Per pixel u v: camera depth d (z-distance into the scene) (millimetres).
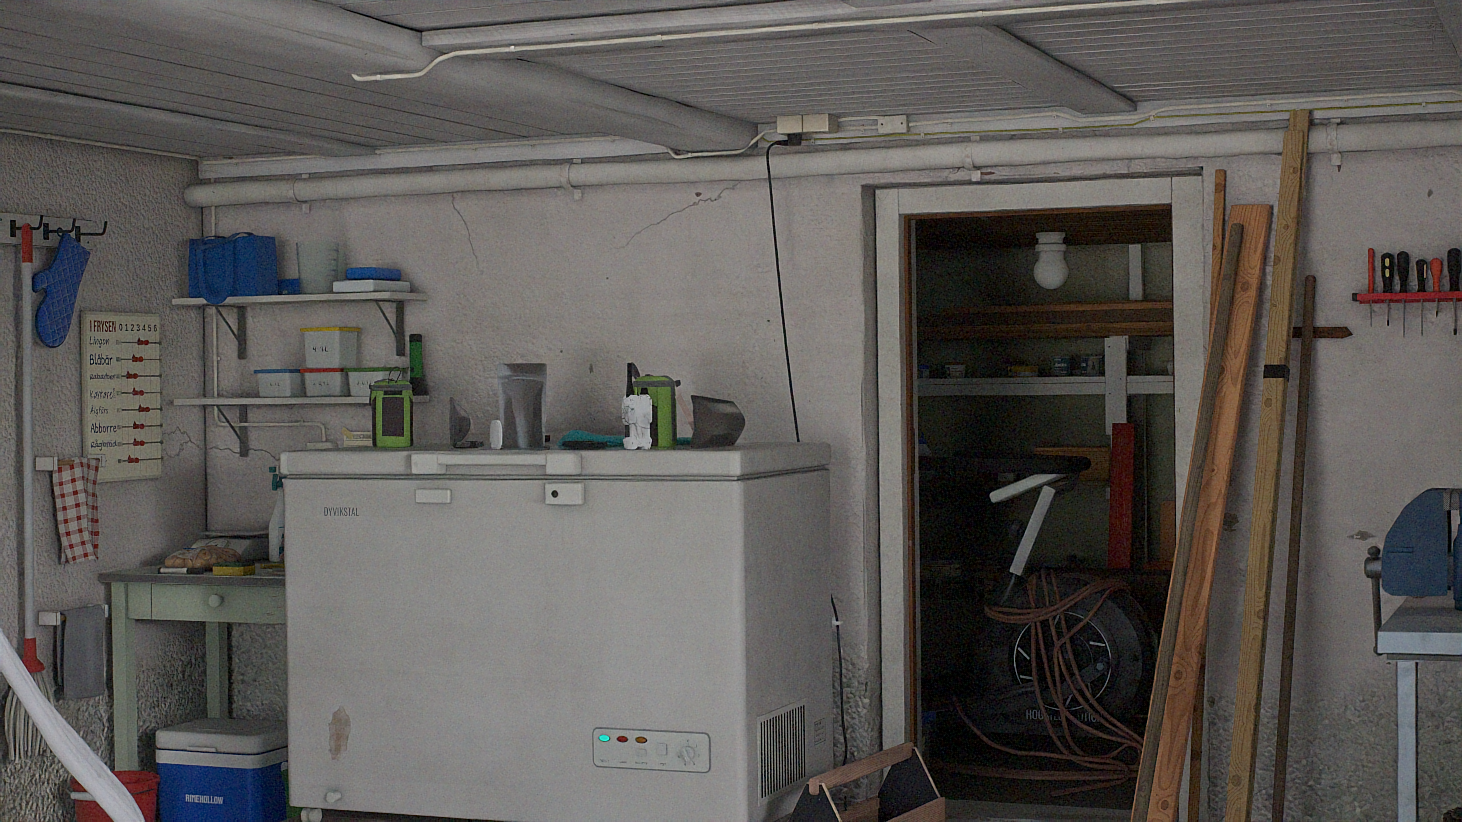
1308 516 5322
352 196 6197
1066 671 6436
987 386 7811
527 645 5102
